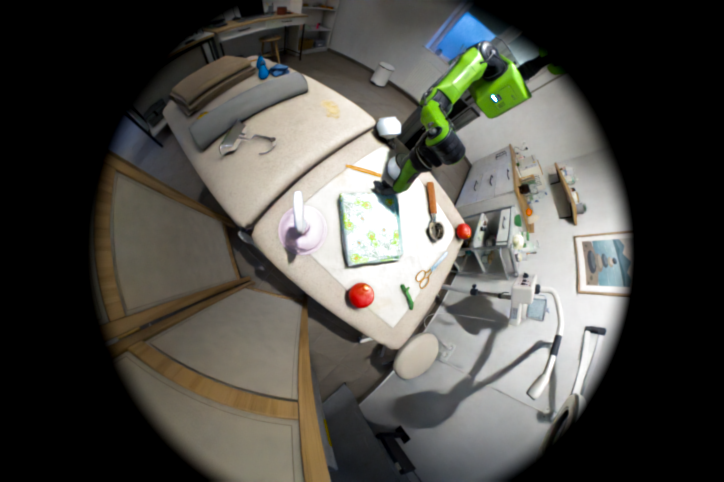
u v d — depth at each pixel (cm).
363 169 46.7
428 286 54.4
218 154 30.0
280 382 21.2
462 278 138.0
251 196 35.3
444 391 68.9
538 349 36.3
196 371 11.4
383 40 77.2
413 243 52.2
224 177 31.6
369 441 49.5
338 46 103.1
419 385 87.8
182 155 61.0
